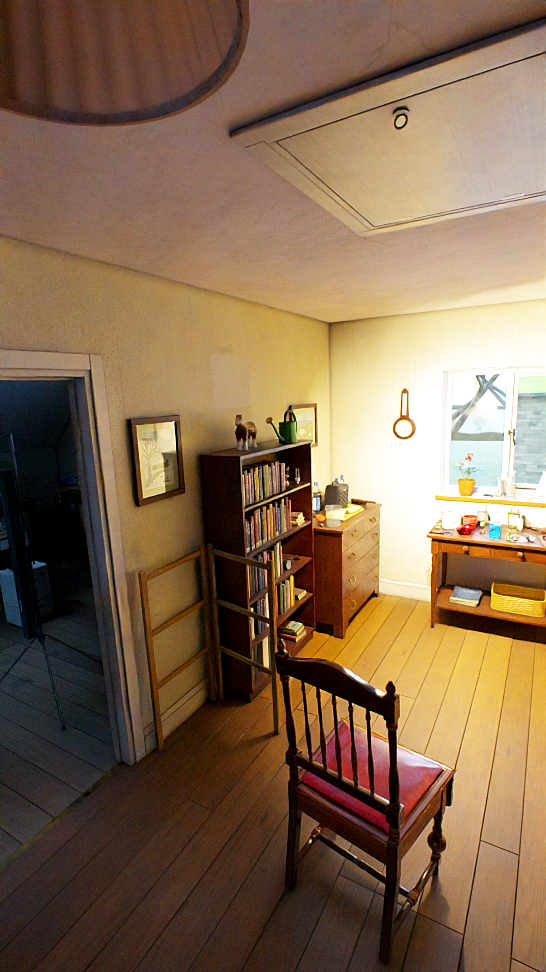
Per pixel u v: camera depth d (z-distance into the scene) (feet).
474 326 11.514
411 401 12.624
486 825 6.483
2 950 5.184
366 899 5.592
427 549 13.207
